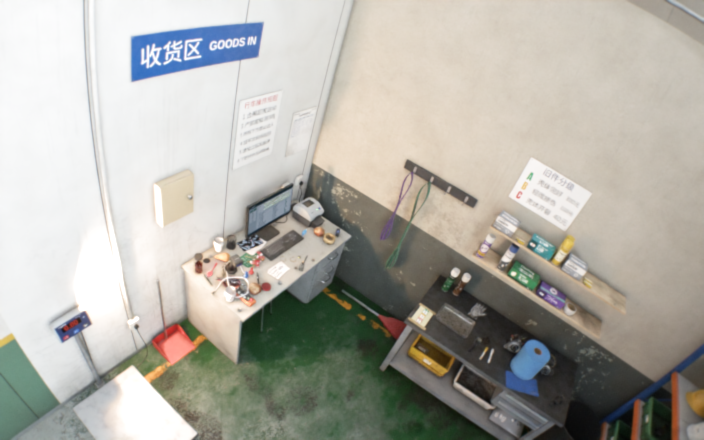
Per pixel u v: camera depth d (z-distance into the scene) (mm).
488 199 2913
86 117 1620
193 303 3142
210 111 2304
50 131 1493
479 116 2670
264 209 3165
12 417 2037
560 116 2340
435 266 3480
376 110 3128
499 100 2535
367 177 3481
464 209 3071
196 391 2924
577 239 2620
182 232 2729
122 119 1804
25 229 1619
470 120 2723
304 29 2551
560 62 2187
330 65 3071
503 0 2205
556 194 2577
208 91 2194
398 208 3438
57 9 1210
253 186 3176
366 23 2819
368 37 2866
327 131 3505
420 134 3004
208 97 2222
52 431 2300
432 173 3090
